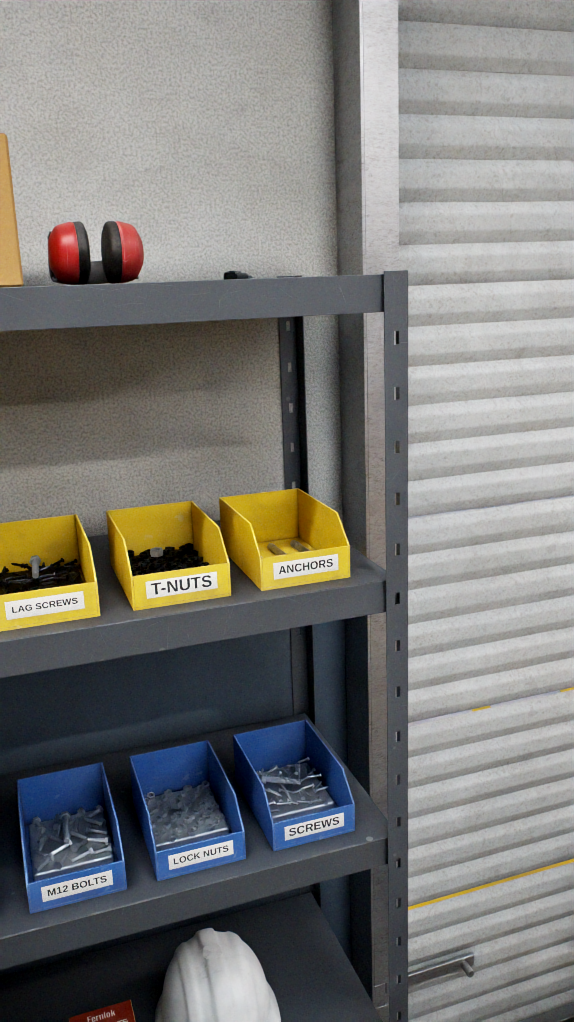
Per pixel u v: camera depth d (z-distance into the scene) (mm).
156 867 1289
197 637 1186
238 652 1709
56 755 1631
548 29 1606
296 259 1565
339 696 1812
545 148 1641
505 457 1757
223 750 1651
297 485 1664
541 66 1603
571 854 2050
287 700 1772
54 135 1385
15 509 1500
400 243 1594
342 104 1490
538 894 2026
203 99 1448
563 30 1617
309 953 1721
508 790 1941
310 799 1456
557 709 1929
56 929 1217
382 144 1452
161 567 1306
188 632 1180
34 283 1426
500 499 1780
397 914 1413
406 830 1379
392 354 1178
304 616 1235
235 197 1503
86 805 1464
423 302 1616
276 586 1248
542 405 1758
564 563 1864
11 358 1441
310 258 1573
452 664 1818
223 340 1554
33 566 1247
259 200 1518
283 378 1605
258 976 1544
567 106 1636
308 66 1493
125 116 1413
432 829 1888
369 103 1429
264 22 1452
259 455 1628
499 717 1879
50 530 1336
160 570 1282
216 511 1625
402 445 1216
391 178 1471
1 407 1453
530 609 1858
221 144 1474
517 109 1607
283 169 1519
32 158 1382
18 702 1582
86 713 1631
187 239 1492
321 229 1567
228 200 1500
